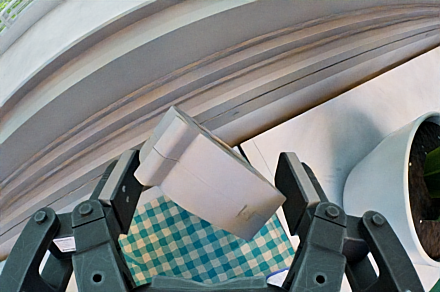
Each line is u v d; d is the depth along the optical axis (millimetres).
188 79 188
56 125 163
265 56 199
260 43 194
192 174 82
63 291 59
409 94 284
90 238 57
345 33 210
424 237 125
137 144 193
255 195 91
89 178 205
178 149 77
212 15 144
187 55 174
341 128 279
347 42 212
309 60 203
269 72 207
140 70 163
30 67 771
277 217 261
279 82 210
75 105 157
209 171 82
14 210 191
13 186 178
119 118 184
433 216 126
